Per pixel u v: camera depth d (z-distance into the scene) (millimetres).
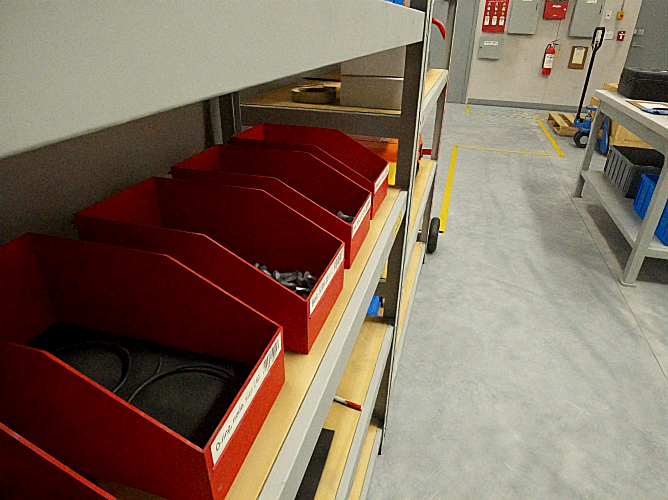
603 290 2184
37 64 92
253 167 748
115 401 278
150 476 310
